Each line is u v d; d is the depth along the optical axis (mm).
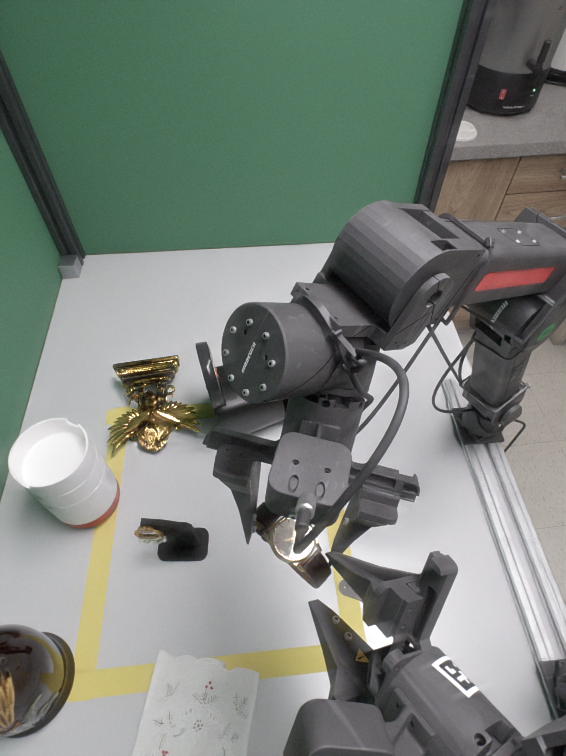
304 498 269
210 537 731
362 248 294
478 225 363
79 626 658
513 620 664
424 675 281
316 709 242
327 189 1035
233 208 1053
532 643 640
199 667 623
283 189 1026
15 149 872
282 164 980
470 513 754
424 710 268
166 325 989
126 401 878
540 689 616
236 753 571
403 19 793
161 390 846
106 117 879
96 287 1056
